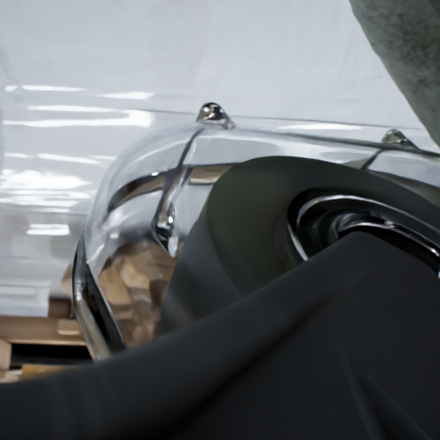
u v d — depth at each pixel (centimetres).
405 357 7.1
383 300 7.7
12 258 78.0
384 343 7.0
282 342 5.9
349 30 35.4
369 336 7.0
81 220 64.8
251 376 5.4
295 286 6.5
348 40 36.2
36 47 37.9
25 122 46.3
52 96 42.5
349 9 33.8
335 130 45.5
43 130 47.4
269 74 39.6
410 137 46.1
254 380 5.4
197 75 40.0
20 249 74.5
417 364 7.1
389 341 7.1
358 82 40.1
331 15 34.2
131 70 39.7
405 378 6.8
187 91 41.6
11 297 96.9
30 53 38.4
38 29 36.3
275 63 38.5
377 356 6.8
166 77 40.3
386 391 6.4
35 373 489.4
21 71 40.2
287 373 5.7
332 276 7.2
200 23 35.3
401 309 7.8
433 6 21.7
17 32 36.6
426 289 8.7
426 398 6.7
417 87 25.0
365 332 7.0
